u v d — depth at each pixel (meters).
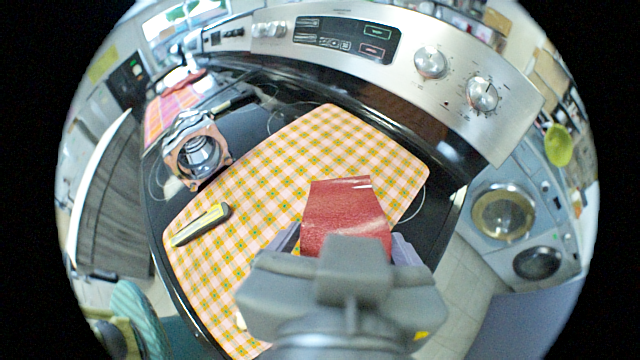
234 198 0.254
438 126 0.270
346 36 0.225
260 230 0.232
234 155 0.298
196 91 0.468
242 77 0.475
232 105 0.381
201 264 0.201
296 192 0.261
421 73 0.192
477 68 0.126
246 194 0.257
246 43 0.401
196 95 0.448
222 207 0.232
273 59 0.429
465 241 1.101
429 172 0.289
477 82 0.126
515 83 0.089
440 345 0.713
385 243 0.166
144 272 0.734
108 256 0.376
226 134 0.328
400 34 0.169
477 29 0.954
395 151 0.304
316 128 0.326
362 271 0.060
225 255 0.212
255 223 0.236
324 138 0.313
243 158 0.291
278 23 0.255
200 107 0.396
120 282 0.163
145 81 1.375
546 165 0.282
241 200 0.252
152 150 0.321
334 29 0.225
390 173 0.280
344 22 0.203
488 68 0.112
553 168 0.289
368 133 0.323
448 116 0.210
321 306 0.063
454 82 0.169
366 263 0.066
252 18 0.302
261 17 0.278
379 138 0.318
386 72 0.235
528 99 0.083
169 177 0.276
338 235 0.089
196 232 0.211
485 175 0.661
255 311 0.060
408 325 0.054
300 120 0.337
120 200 0.606
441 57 0.141
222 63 0.618
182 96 0.470
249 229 0.232
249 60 0.512
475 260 1.016
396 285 0.080
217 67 0.596
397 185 0.270
